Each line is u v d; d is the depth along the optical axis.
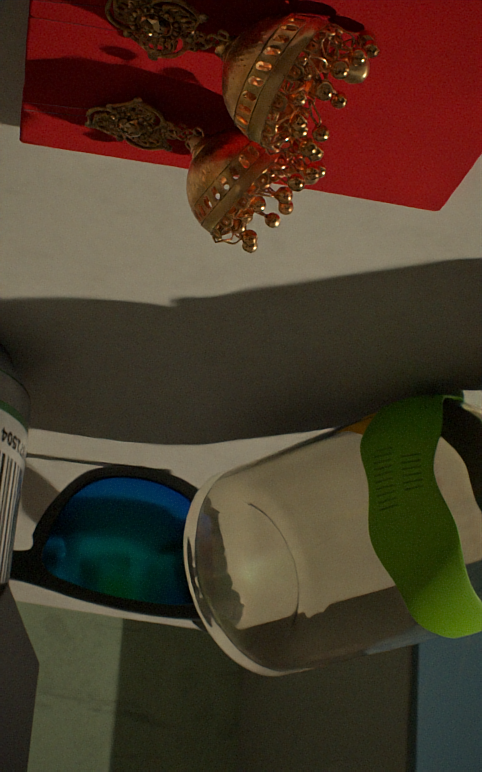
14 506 0.275
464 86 0.174
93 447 0.359
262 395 0.309
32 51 0.173
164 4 0.157
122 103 0.179
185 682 1.800
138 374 0.301
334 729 1.550
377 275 0.241
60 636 1.737
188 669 1.809
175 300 0.258
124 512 0.368
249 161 0.177
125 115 0.182
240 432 0.337
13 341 0.286
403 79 0.174
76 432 0.347
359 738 1.488
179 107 0.184
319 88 0.149
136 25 0.162
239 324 0.268
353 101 0.180
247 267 0.241
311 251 0.233
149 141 0.189
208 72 0.175
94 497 0.369
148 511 0.369
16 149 0.205
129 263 0.243
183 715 1.780
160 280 0.250
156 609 0.358
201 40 0.162
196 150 0.184
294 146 0.193
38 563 0.358
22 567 0.357
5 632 0.090
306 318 0.262
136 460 0.369
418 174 0.198
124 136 0.188
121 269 0.246
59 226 0.230
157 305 0.261
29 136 0.195
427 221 0.219
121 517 0.367
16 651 0.092
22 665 0.093
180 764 1.752
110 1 0.158
